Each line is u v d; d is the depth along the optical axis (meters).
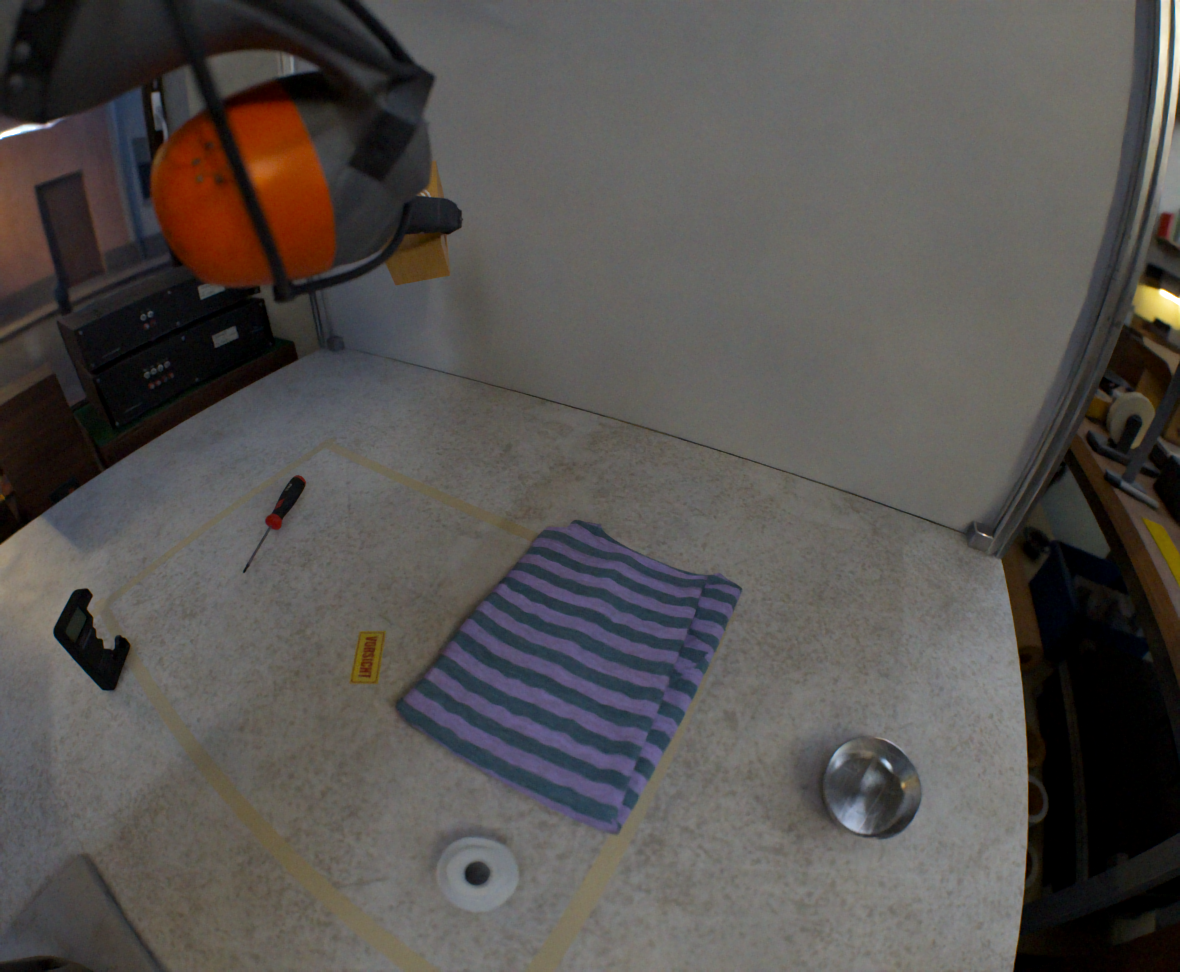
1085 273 0.314
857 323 0.505
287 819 0.296
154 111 0.907
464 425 0.754
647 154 0.525
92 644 0.339
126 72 0.112
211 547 0.532
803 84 0.390
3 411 0.536
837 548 0.535
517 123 0.577
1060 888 0.377
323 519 0.579
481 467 0.667
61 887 0.184
